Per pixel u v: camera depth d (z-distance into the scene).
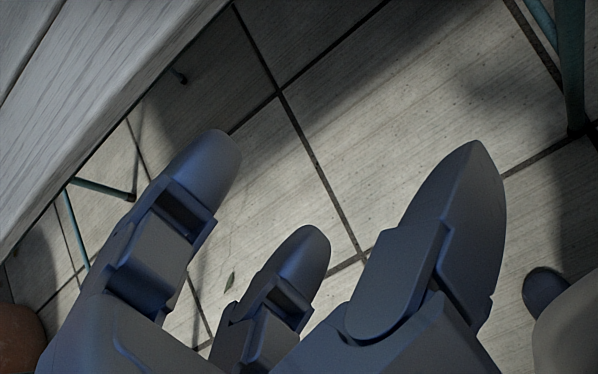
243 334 0.168
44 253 1.465
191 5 0.137
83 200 1.314
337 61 0.817
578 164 0.613
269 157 0.930
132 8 0.151
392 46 0.753
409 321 0.071
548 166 0.637
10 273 1.618
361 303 0.083
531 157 0.650
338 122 0.831
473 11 0.670
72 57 0.174
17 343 1.382
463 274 0.081
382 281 0.082
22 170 0.203
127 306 0.116
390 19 0.748
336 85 0.824
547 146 0.634
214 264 1.044
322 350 0.084
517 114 0.652
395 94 0.761
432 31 0.710
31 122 0.196
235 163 0.162
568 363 0.143
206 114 1.014
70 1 0.172
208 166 0.154
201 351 1.094
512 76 0.650
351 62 0.801
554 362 0.155
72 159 0.189
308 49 0.847
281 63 0.886
